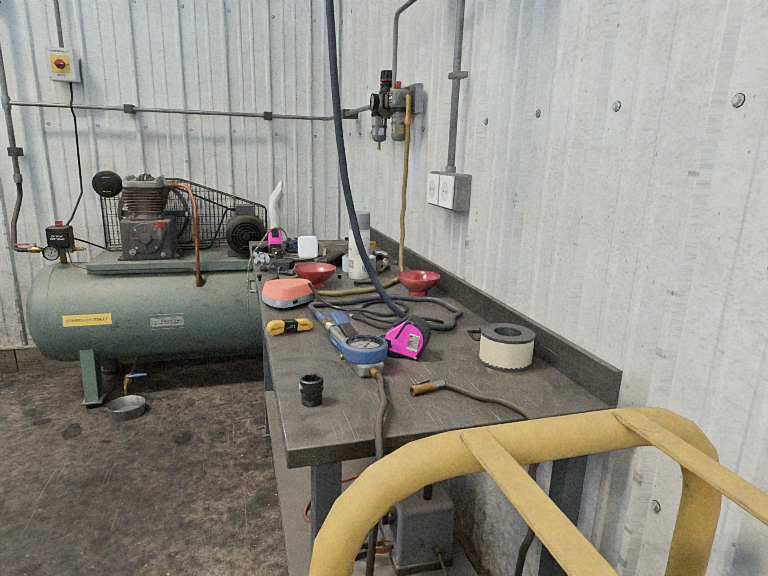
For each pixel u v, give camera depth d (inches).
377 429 27.24
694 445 21.82
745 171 25.17
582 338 37.76
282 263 64.01
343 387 33.03
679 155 28.85
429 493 50.32
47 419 93.29
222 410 98.49
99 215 108.44
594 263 36.12
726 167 26.13
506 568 50.63
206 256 103.79
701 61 27.24
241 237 100.16
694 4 27.49
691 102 27.94
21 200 100.59
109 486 75.67
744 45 24.93
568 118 37.92
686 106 28.26
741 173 25.38
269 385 88.02
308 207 121.10
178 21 103.49
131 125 106.47
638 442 20.88
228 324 100.35
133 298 95.02
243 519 69.85
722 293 26.67
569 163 38.28
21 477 77.04
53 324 91.25
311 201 120.49
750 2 24.55
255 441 88.47
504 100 46.93
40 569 60.63
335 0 110.64
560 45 38.51
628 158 32.38
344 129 113.62
